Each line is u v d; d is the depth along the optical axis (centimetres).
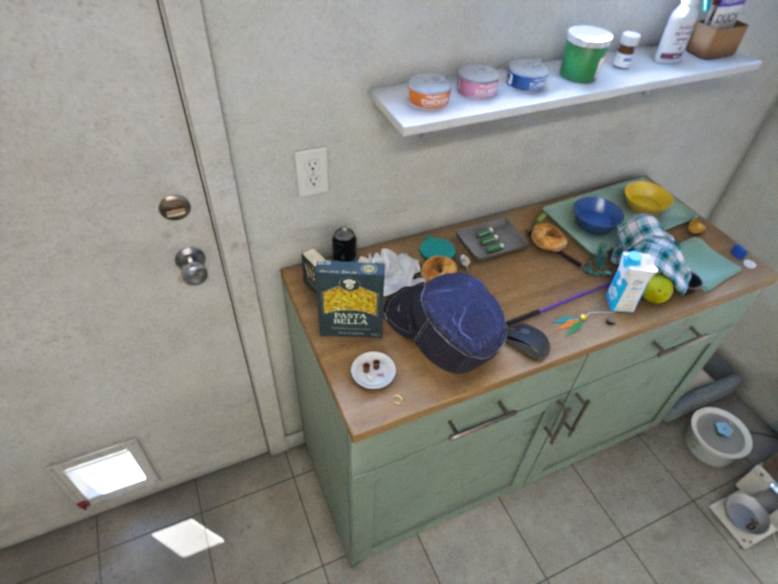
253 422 170.5
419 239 140.6
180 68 89.9
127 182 100.7
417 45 106.4
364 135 115.4
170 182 104.3
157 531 167.0
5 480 141.1
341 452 117.6
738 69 126.0
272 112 103.2
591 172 156.4
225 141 101.9
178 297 124.2
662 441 197.4
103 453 148.9
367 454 110.8
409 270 126.4
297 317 125.0
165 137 98.0
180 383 144.1
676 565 166.9
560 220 148.8
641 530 174.1
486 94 106.1
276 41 94.6
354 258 128.0
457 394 107.1
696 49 126.9
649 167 166.7
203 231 115.0
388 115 102.6
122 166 98.3
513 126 131.6
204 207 111.1
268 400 163.5
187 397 149.1
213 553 163.2
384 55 104.9
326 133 111.2
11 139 87.8
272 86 99.8
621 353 131.6
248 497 175.8
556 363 115.6
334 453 128.3
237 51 93.0
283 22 93.0
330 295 107.0
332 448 129.2
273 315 141.1
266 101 101.2
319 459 162.1
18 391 123.1
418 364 111.9
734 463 192.4
